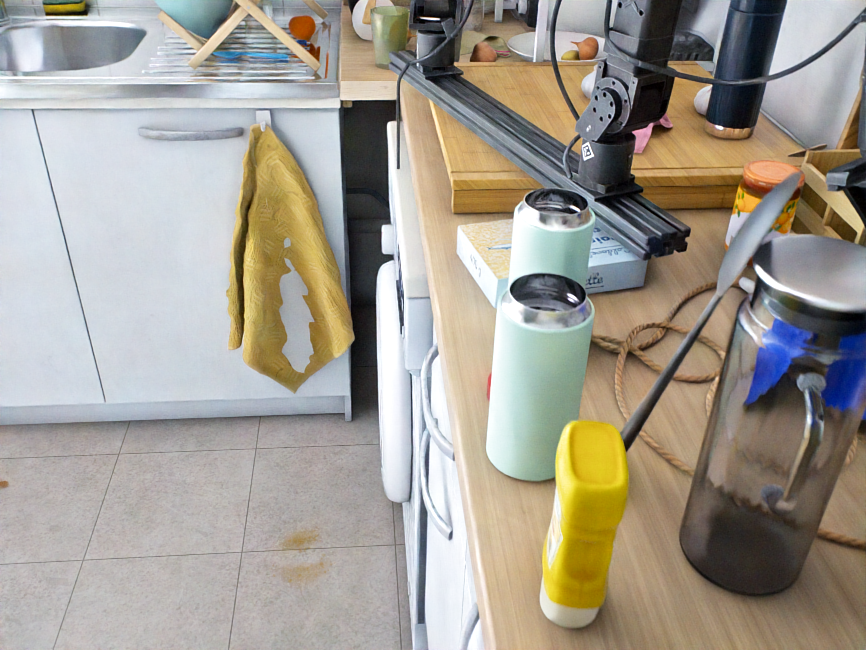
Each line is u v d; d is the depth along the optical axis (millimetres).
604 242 985
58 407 2119
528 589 613
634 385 820
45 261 1833
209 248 1846
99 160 1716
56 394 2032
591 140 949
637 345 865
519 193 1113
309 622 1664
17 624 1649
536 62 1533
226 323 1958
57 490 1949
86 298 1892
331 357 1998
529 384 649
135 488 1959
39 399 2037
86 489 1954
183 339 1973
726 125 1215
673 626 590
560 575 543
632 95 892
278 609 1688
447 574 1050
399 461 1405
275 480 1990
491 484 702
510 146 1135
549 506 683
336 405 2186
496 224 1018
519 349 636
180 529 1858
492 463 723
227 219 1811
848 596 615
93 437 2103
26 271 1843
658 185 1123
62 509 1901
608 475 507
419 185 1200
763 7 1121
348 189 2373
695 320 919
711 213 1143
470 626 713
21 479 1977
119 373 2013
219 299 1920
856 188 733
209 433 2124
